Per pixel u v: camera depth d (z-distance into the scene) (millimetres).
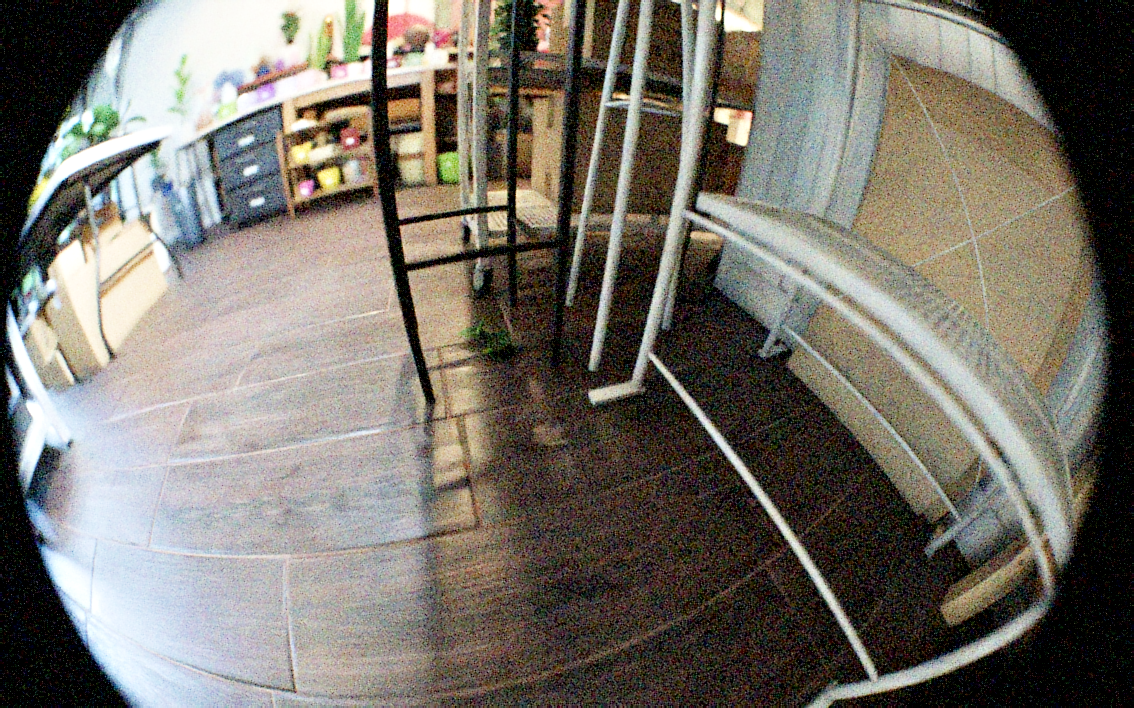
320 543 275
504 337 564
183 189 981
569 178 345
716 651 218
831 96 343
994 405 73
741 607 252
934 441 279
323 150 1205
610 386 505
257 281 765
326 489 328
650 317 409
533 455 401
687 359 567
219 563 209
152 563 149
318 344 541
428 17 1551
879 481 353
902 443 314
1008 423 61
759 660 201
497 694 190
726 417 463
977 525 185
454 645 222
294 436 378
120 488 189
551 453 405
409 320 367
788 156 498
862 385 414
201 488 272
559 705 185
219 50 811
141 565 133
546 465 391
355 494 331
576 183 669
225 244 1162
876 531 290
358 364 507
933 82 137
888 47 175
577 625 248
